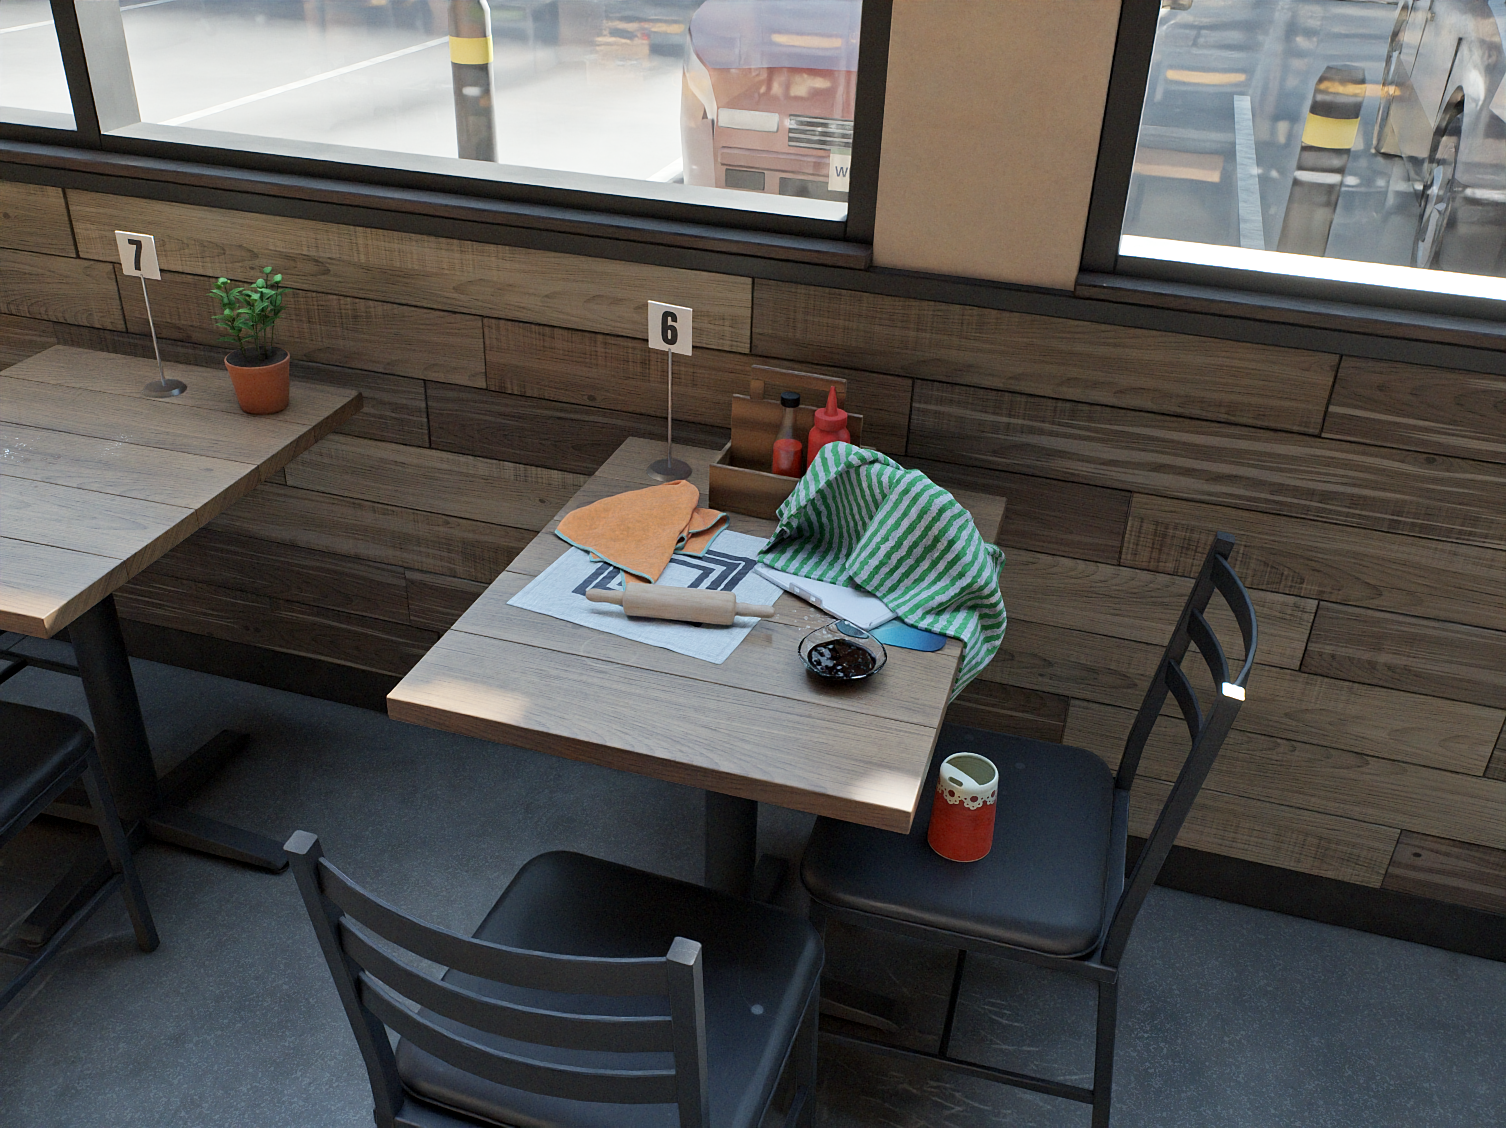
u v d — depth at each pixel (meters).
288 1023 2.057
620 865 1.733
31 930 2.159
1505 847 2.151
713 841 1.968
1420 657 2.037
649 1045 1.178
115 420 2.142
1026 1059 2.048
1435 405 1.856
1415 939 2.284
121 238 2.130
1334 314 1.819
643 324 2.151
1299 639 2.083
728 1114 1.409
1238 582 1.686
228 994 2.101
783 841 2.451
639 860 2.395
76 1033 2.026
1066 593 2.161
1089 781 1.907
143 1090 1.944
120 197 2.324
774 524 1.921
